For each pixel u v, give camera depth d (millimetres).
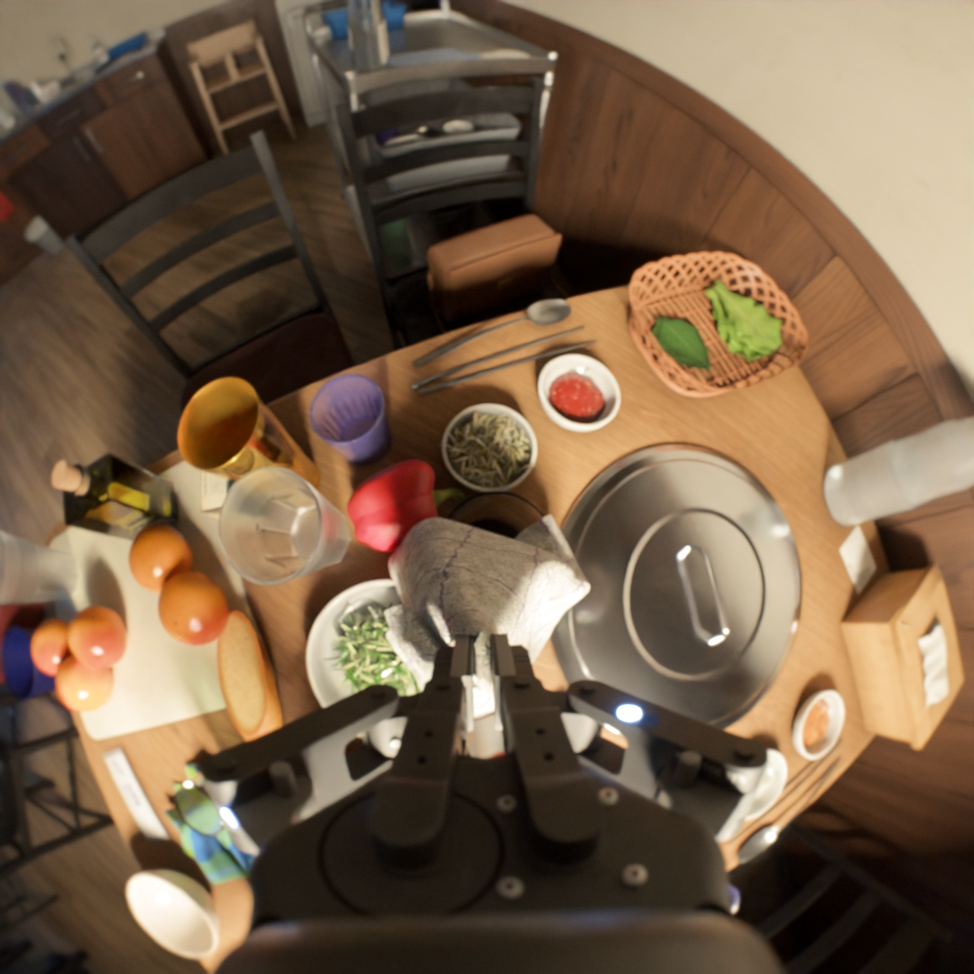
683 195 542
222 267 1366
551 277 792
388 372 433
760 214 425
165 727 309
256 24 1066
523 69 534
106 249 428
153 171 1378
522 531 316
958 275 199
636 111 502
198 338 1261
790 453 438
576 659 355
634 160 590
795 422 452
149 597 345
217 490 299
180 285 1339
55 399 1166
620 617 363
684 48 329
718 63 306
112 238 421
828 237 339
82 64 702
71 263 1416
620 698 93
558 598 274
